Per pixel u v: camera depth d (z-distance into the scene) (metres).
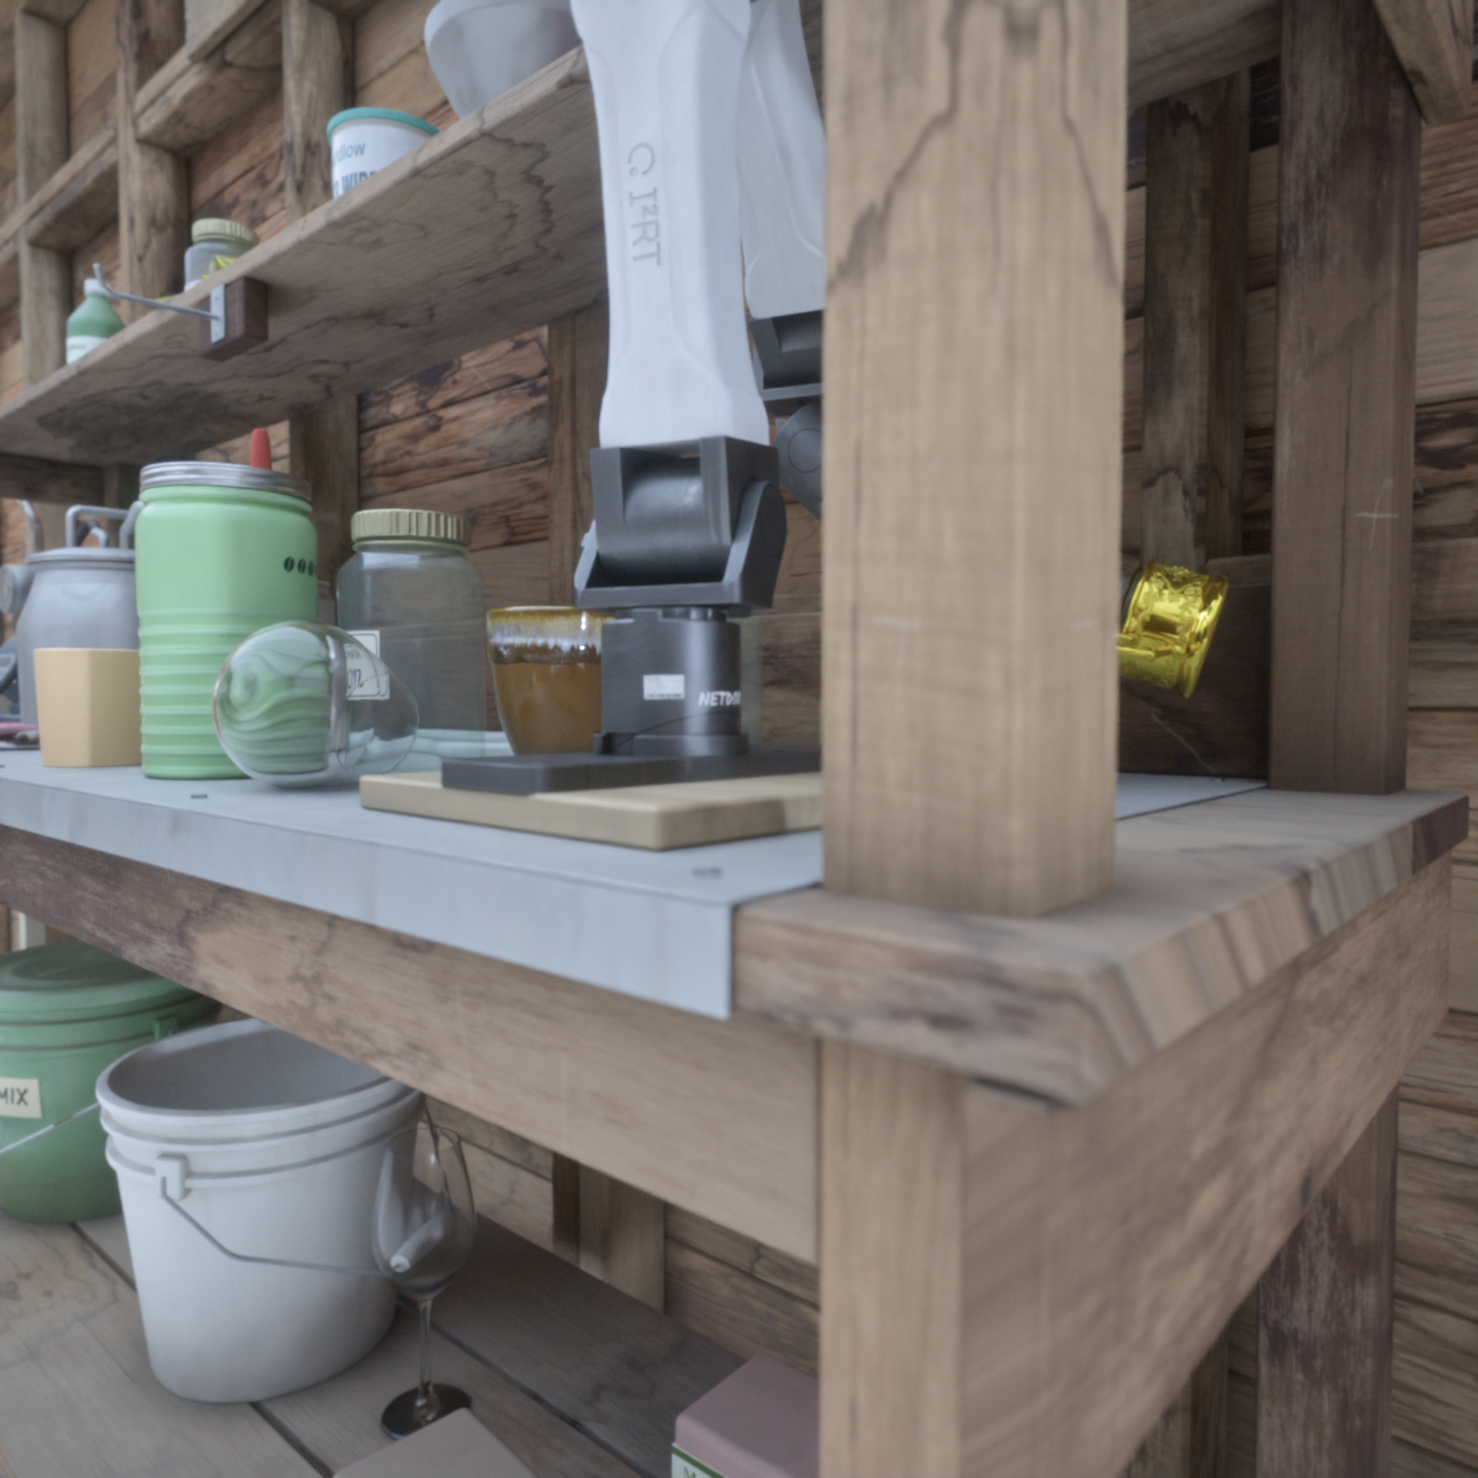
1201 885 0.293
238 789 0.573
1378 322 0.558
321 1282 0.897
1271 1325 0.606
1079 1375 0.223
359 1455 0.824
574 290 1.014
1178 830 0.414
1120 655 0.537
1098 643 0.275
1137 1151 0.245
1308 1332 0.594
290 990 0.497
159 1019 1.209
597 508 0.473
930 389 0.257
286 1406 0.881
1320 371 0.577
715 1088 0.317
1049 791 0.256
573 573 1.104
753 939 0.259
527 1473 0.668
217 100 1.720
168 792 0.554
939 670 0.257
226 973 0.543
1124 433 0.808
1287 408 0.588
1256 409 0.746
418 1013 0.424
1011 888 0.248
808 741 0.870
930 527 0.258
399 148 1.017
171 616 0.630
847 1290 0.281
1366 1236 0.573
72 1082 1.166
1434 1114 0.687
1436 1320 0.691
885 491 0.266
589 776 0.397
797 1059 0.296
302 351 1.194
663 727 0.444
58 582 1.167
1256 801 0.531
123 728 0.764
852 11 0.269
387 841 0.366
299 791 0.561
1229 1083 0.296
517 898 0.317
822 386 0.641
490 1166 1.382
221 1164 0.850
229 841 0.448
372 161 1.011
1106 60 0.270
